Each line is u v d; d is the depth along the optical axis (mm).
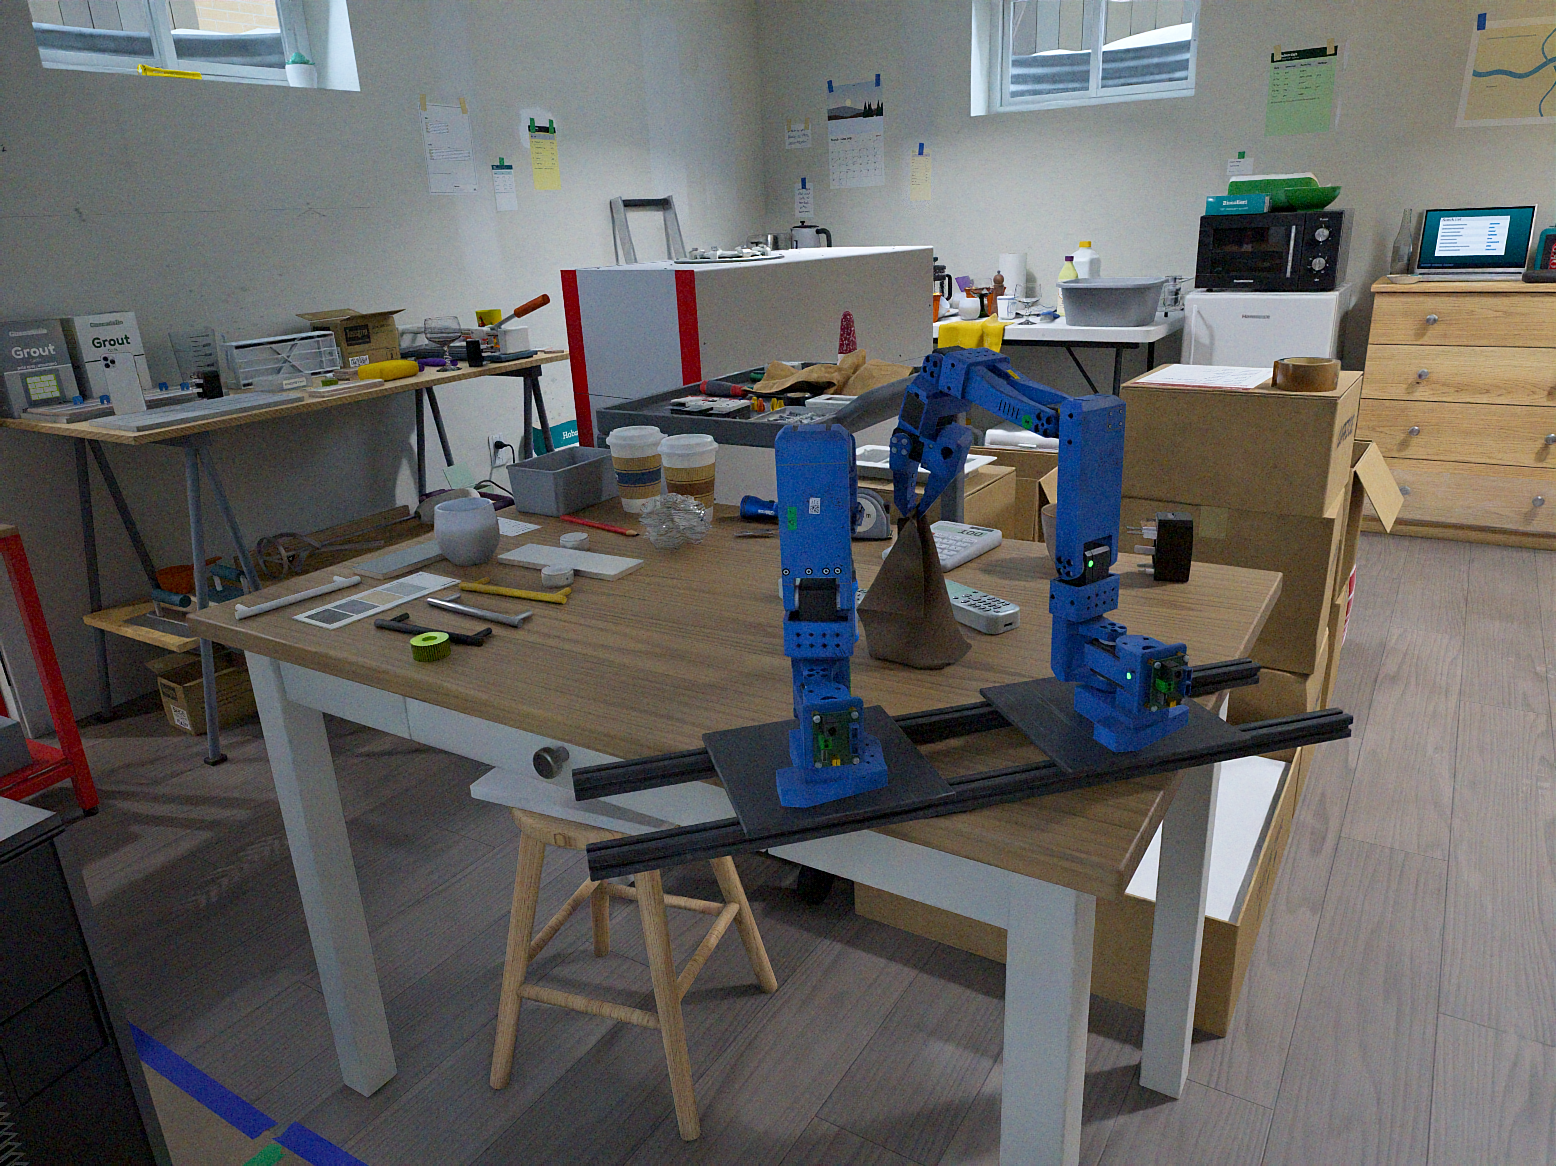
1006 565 1352
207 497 3039
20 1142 1216
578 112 4037
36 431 2459
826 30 4733
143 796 2425
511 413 3971
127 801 2406
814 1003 1697
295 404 2547
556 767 1057
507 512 1709
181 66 3009
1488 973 1693
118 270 2754
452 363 3070
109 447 2798
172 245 2859
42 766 2259
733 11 4739
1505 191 3651
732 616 1225
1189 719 879
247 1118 1526
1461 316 3480
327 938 1465
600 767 859
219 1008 1748
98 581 2738
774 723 906
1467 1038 1567
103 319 2654
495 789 1442
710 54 4647
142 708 2880
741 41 4819
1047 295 4580
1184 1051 1458
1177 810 1350
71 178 2633
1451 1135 1410
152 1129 1368
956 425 994
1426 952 1746
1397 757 2339
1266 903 1855
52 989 1232
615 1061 1599
